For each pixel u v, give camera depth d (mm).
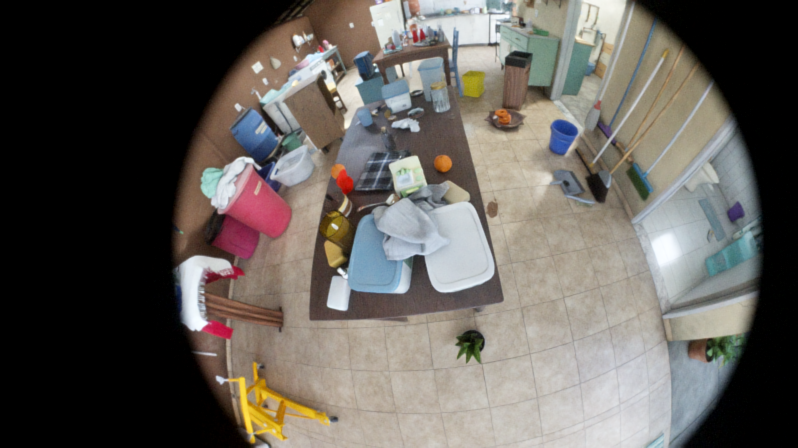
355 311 476
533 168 1628
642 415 770
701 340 782
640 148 1079
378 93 2049
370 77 1866
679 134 690
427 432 899
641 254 1266
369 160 681
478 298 478
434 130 739
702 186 1540
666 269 1187
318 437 812
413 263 522
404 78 2659
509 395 984
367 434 873
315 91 1267
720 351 545
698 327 688
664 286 1135
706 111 425
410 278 500
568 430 838
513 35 1669
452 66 1778
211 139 877
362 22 2453
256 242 1495
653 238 1304
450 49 3340
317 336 1153
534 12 1480
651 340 999
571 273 1258
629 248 1294
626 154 1075
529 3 1374
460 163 652
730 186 1291
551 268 1282
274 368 1019
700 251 1202
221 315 609
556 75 1792
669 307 1063
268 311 1056
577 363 1024
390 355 1111
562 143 1544
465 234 433
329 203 531
